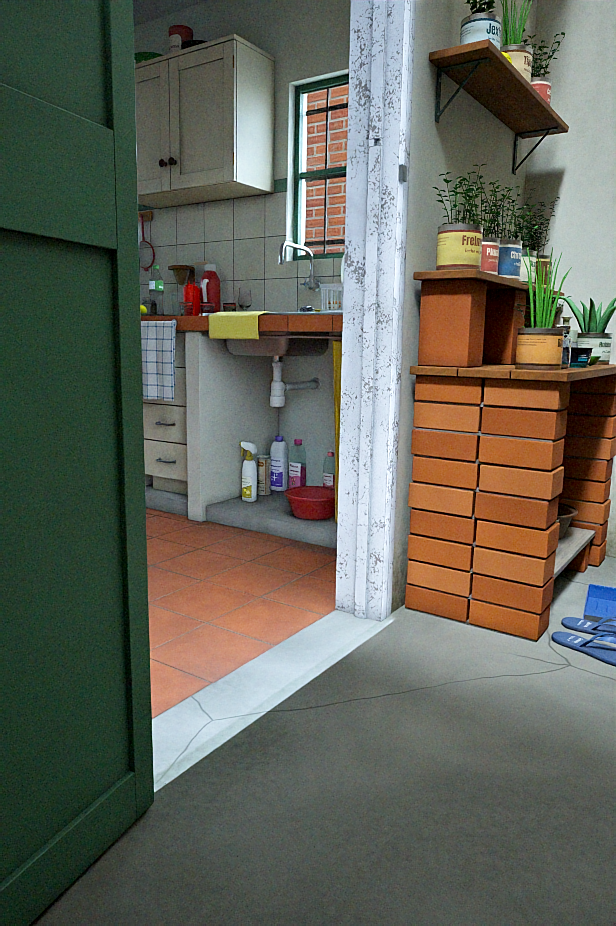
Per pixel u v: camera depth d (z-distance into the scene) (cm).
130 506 103.9
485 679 164.5
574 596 219.6
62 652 94.6
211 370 295.0
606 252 246.7
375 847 109.1
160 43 350.9
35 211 82.0
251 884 101.2
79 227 88.9
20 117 78.7
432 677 165.0
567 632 188.3
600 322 232.3
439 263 187.8
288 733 140.5
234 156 297.7
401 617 200.7
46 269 85.7
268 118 313.5
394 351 184.5
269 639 184.5
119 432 101.0
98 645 101.5
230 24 324.8
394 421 189.4
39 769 92.4
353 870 104.2
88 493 96.6
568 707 152.2
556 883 102.2
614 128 239.5
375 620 198.3
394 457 192.0
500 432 182.3
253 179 309.8
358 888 100.8
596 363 233.4
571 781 126.3
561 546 226.3
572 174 249.4
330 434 325.8
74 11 85.9
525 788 124.2
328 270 312.6
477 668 170.0
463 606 195.6
